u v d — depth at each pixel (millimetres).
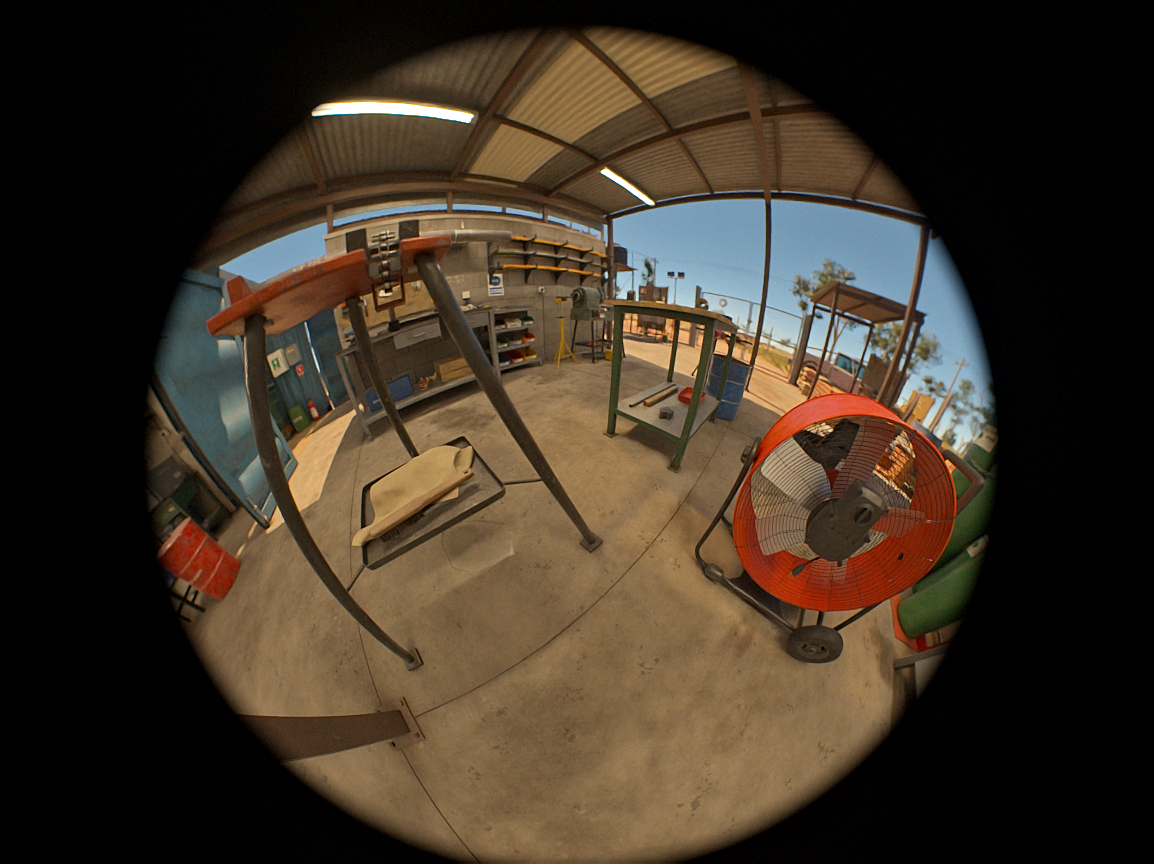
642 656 417
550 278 2486
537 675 382
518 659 420
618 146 643
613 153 735
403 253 142
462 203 1186
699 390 802
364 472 1077
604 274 3027
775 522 471
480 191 1113
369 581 524
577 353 3492
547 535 804
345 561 554
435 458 473
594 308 2547
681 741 158
